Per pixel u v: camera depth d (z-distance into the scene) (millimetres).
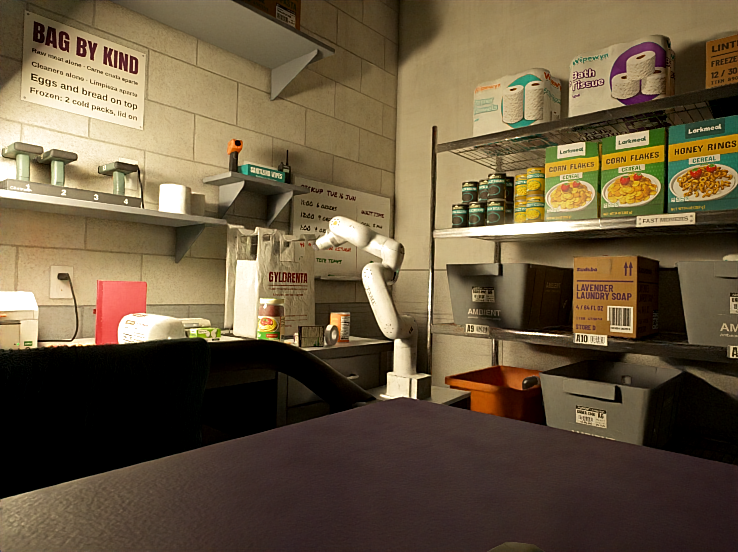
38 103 1657
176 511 175
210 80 2134
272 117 2380
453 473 218
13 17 1607
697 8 2031
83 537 156
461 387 2079
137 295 1563
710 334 1497
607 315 1763
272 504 183
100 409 339
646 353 1563
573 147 1796
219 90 2167
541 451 252
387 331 1621
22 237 1629
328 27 2652
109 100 1824
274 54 2214
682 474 225
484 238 2461
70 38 1727
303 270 2034
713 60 1523
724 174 1489
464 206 2112
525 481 212
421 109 2965
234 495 190
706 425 1962
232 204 2219
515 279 1905
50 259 1689
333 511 179
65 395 322
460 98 2783
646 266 1806
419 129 2970
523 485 207
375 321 2953
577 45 2354
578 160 1783
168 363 376
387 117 3025
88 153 1776
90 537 156
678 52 2071
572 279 2226
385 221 2993
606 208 1711
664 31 2109
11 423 305
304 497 190
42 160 1601
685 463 240
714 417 1946
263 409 1644
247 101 2274
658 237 2098
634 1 2192
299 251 2492
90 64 1776
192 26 1989
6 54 1593
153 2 1825
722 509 189
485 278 1994
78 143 1751
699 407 1980
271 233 1878
